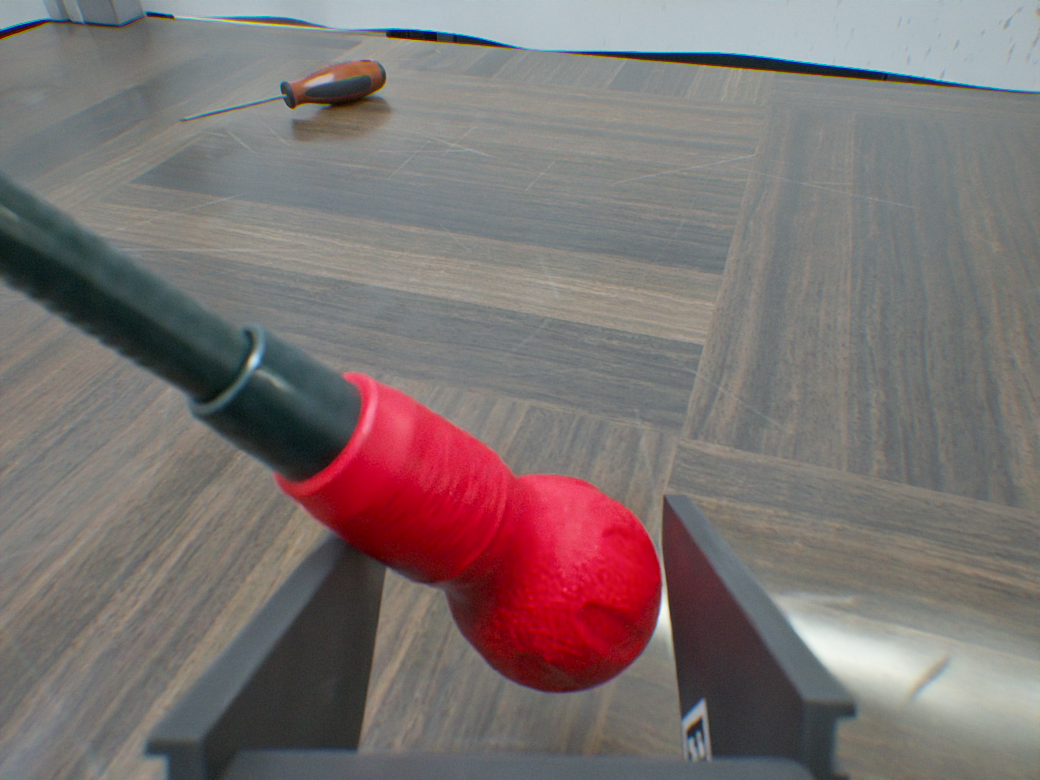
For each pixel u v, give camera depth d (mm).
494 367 306
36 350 320
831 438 272
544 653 121
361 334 325
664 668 206
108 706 200
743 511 247
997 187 423
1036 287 345
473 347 317
